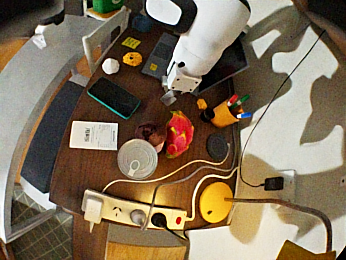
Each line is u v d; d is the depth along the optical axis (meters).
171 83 0.301
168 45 0.513
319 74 0.179
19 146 0.242
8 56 0.757
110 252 0.373
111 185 0.294
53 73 0.334
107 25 0.425
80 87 0.820
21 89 0.270
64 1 1.419
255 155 0.398
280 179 0.231
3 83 0.230
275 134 0.337
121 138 0.343
